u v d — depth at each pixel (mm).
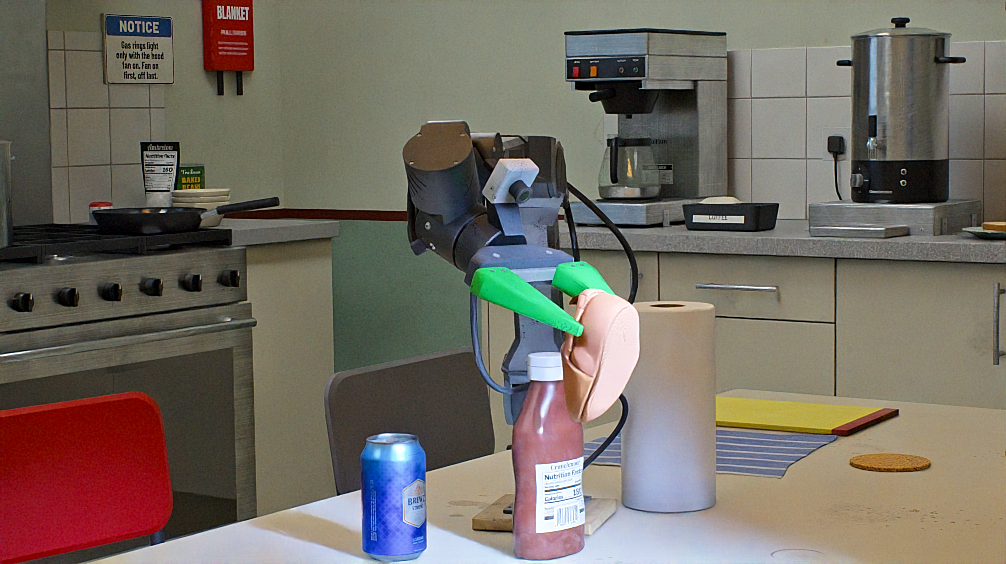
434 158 1563
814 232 4177
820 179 4772
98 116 5153
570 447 1932
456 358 3100
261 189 5709
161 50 5322
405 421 2960
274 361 4893
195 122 5468
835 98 4731
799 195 4808
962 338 3990
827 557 1922
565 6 5166
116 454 2635
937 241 3975
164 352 4351
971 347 3980
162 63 5327
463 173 1564
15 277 4003
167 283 4370
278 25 5744
